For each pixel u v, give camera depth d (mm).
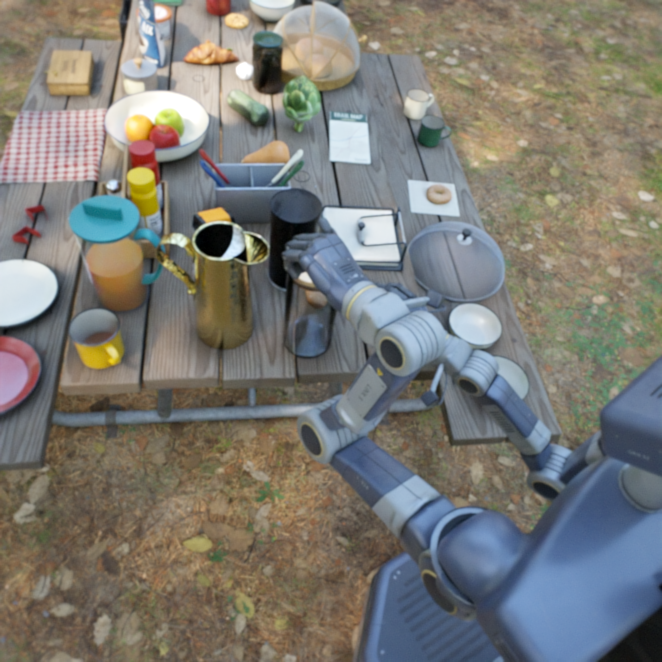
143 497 1753
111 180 1322
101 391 1137
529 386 1536
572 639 657
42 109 2104
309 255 808
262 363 1184
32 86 2180
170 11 1853
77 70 2183
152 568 1637
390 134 2240
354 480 929
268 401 1991
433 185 2042
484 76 3442
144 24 1698
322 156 1609
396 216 1446
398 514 854
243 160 1532
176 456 1839
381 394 804
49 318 1570
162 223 1382
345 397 878
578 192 2877
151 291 1266
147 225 1280
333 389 1849
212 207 1441
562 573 700
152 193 1232
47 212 1803
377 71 2505
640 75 3656
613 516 751
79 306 1220
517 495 1884
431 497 861
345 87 1829
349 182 1555
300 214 1261
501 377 1162
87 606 1563
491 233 2627
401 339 721
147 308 1254
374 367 793
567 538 727
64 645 1504
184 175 1501
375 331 759
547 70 3568
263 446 1891
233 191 1338
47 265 1678
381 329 746
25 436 1366
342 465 944
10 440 1356
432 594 819
